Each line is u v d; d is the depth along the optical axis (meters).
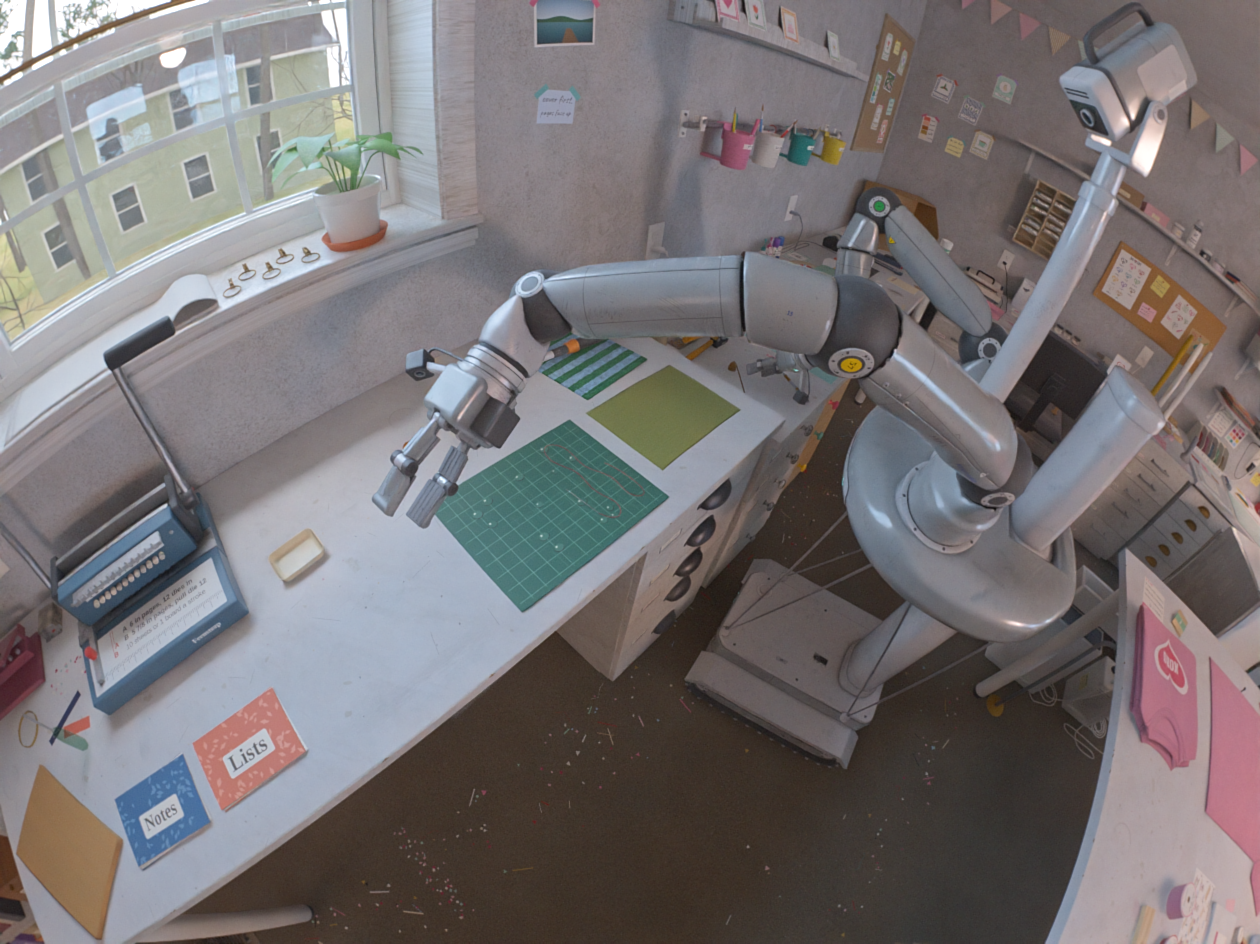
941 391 0.389
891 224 0.741
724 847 1.075
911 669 1.466
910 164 2.139
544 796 1.141
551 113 0.793
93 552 0.454
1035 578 0.606
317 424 0.811
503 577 0.648
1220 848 0.290
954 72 1.642
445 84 0.604
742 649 1.268
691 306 0.379
